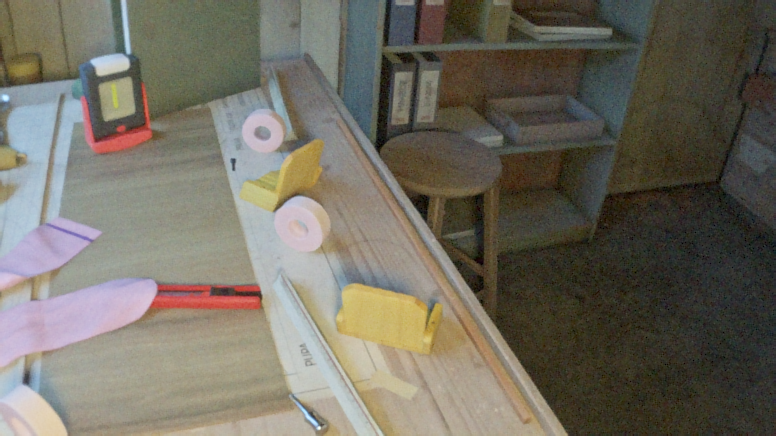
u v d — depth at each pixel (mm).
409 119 1961
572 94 2465
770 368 2004
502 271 2354
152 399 622
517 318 2147
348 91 2098
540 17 2061
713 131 2873
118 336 689
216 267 804
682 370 1981
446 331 745
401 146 1701
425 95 1932
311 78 1345
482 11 1879
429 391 668
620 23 2160
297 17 1953
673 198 2908
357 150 1070
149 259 806
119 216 879
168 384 641
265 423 616
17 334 663
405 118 1955
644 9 2032
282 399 640
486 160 1674
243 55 1221
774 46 2415
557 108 2440
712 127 2855
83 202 901
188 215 894
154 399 622
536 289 2281
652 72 2548
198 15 1109
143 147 1048
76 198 908
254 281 788
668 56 2528
